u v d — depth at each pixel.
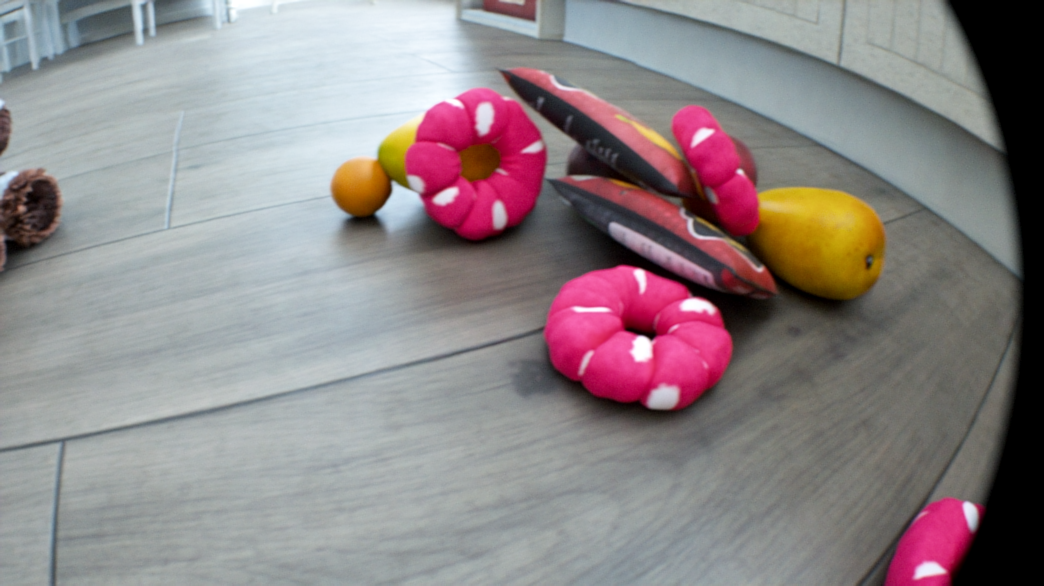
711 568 0.192
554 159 0.586
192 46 1.653
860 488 0.209
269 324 0.345
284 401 0.288
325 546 0.215
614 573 0.198
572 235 0.439
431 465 0.253
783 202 0.356
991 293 0.358
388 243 0.429
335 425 0.274
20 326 0.341
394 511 0.231
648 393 0.261
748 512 0.213
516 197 0.409
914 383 0.266
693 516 0.217
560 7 1.412
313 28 1.746
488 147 0.426
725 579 0.186
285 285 0.382
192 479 0.241
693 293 0.368
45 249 0.443
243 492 0.237
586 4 1.321
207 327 0.342
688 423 0.266
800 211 0.337
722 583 0.184
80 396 0.284
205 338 0.333
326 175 0.550
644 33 1.132
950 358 0.281
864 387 0.272
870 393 0.266
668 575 0.193
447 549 0.214
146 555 0.202
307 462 0.254
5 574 0.177
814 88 0.737
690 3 0.889
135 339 0.331
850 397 0.266
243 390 0.294
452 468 0.251
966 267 0.408
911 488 0.198
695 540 0.205
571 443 0.261
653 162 0.336
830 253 0.315
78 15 2.738
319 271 0.396
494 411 0.281
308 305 0.362
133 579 0.191
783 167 0.619
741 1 0.767
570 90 0.367
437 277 0.388
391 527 0.224
